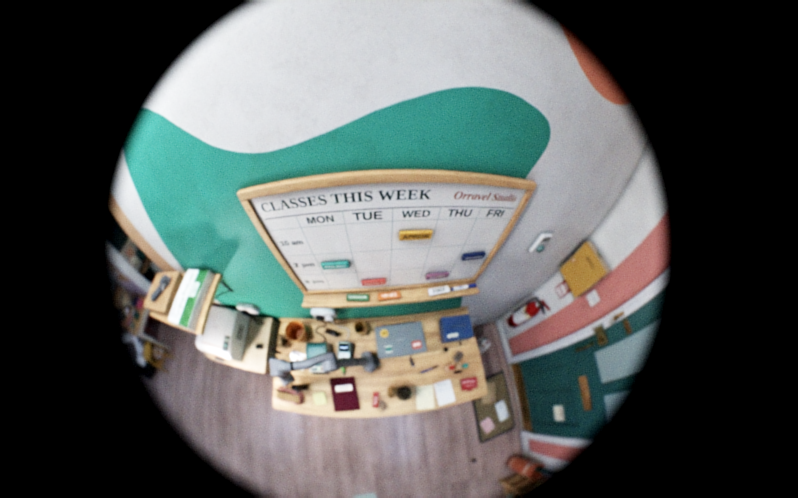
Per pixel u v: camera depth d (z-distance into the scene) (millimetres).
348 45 176
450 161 376
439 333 1089
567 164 356
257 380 1291
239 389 1167
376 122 300
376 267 661
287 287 759
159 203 291
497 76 214
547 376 900
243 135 262
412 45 183
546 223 569
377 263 642
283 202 403
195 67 99
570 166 360
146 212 286
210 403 923
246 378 1274
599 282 610
